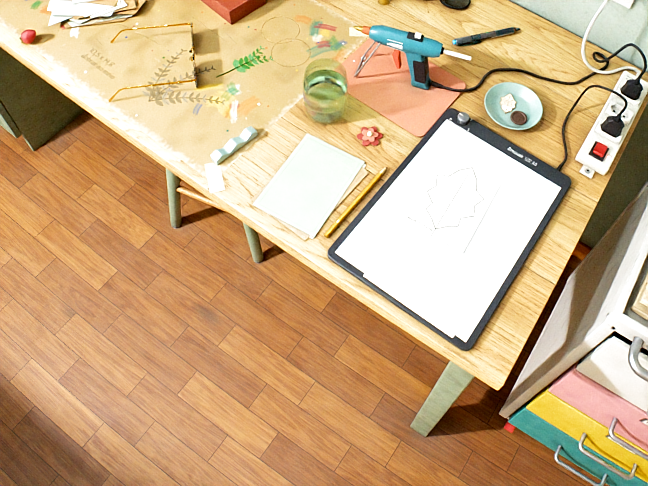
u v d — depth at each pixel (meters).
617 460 1.142
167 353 1.426
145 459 1.280
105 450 1.276
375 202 0.918
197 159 0.925
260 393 1.406
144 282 1.520
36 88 1.588
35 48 1.003
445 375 1.002
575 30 1.233
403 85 1.070
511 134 1.044
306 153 0.958
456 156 0.989
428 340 0.821
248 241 1.530
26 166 1.657
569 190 0.993
